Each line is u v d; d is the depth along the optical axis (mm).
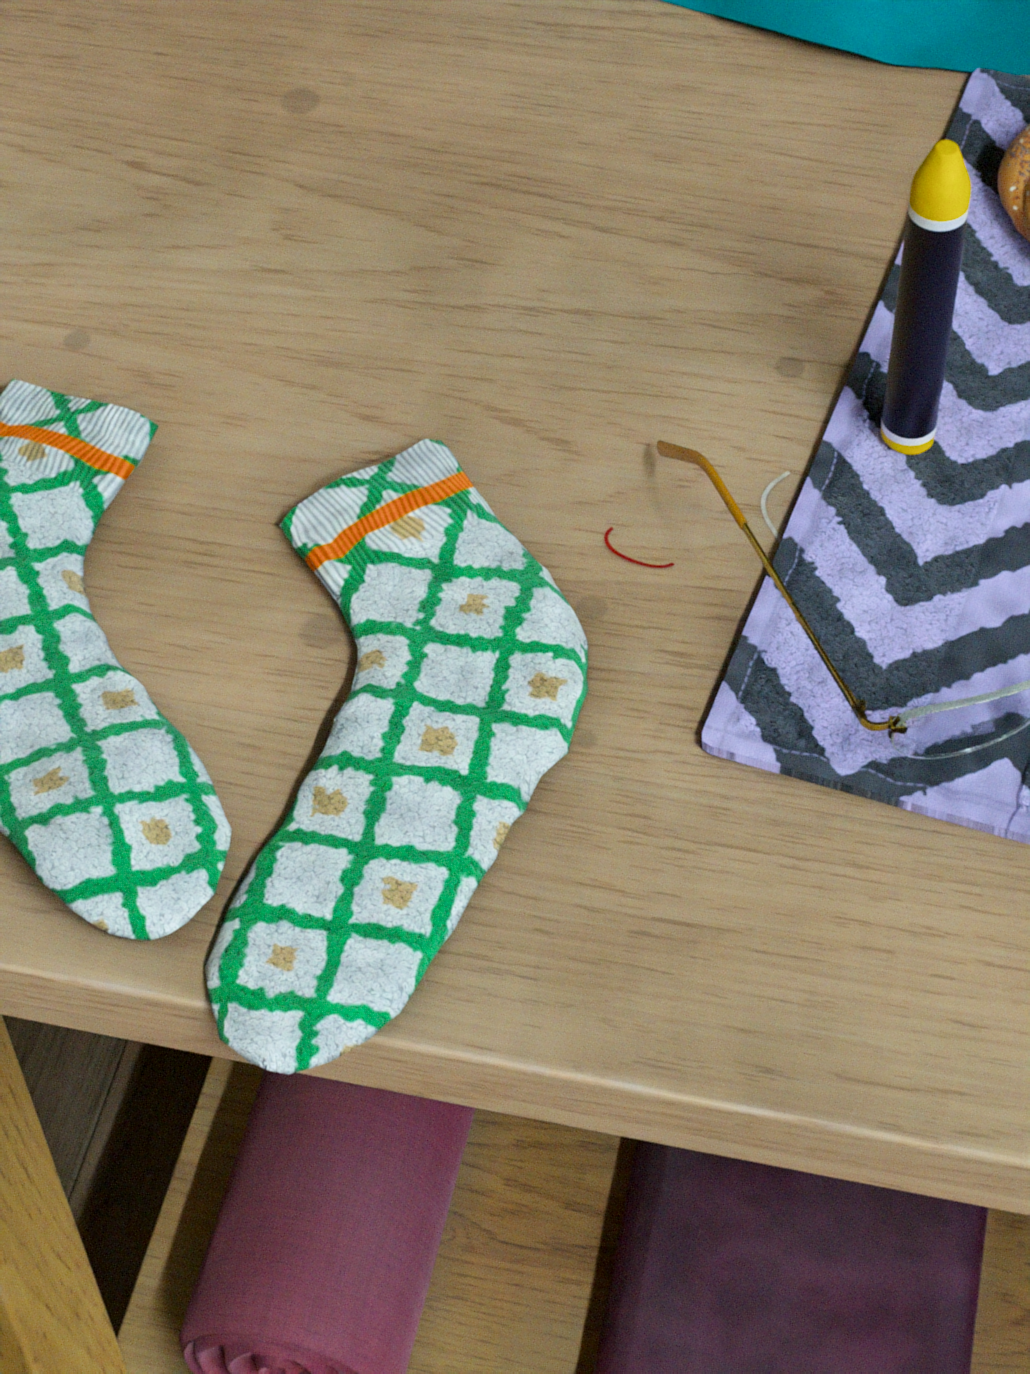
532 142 913
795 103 923
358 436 830
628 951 712
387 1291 1311
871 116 918
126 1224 1649
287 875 720
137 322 863
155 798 734
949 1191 692
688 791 744
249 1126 1379
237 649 779
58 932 720
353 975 700
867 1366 1322
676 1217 1373
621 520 806
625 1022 699
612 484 815
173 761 741
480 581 780
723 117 919
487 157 909
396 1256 1322
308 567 797
